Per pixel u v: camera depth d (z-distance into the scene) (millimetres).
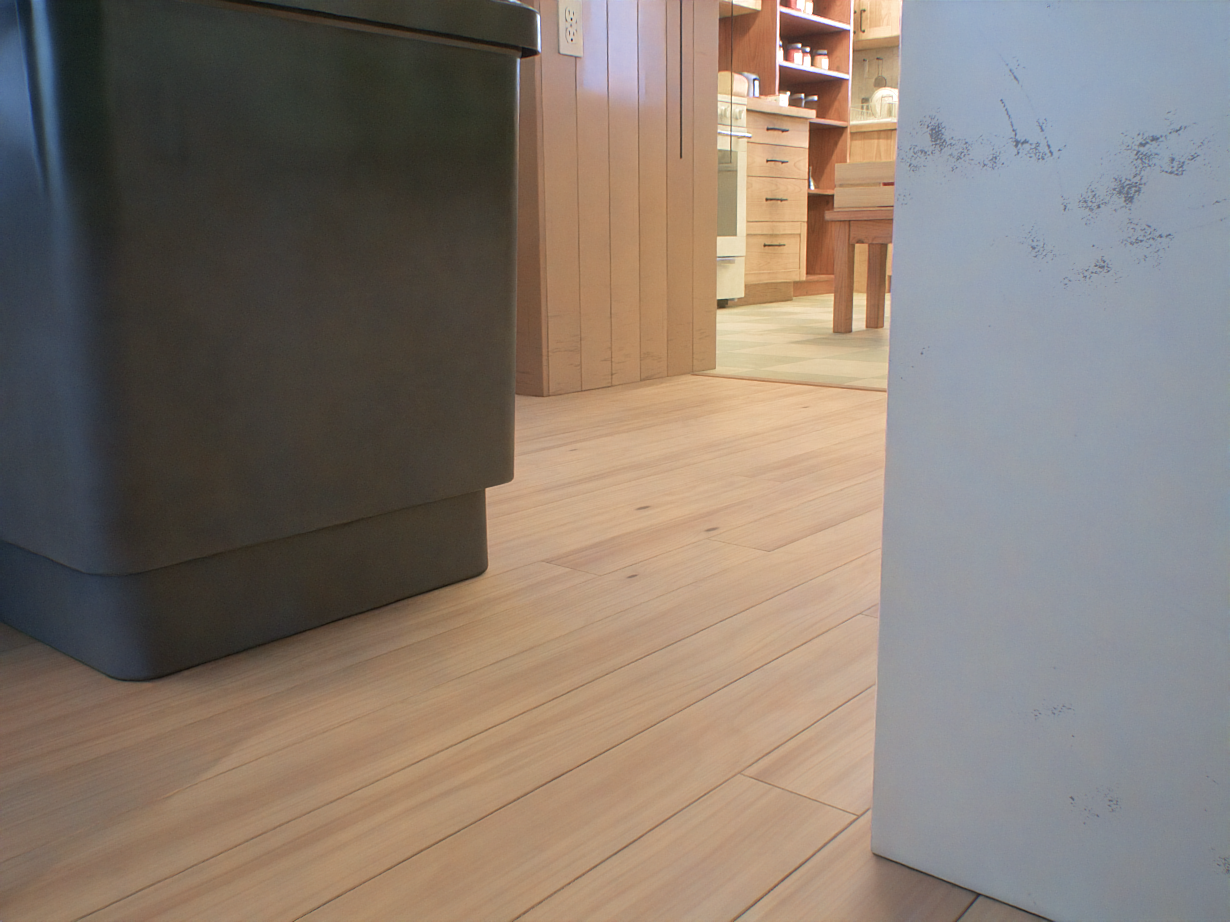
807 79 6005
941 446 529
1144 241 457
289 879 576
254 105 801
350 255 887
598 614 975
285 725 759
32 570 902
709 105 2605
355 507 935
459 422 1009
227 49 778
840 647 891
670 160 2518
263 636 905
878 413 2047
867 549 1166
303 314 863
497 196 997
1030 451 502
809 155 6226
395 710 781
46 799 662
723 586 1049
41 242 743
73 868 588
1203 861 482
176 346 787
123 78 726
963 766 549
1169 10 438
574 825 626
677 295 2599
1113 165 460
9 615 950
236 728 755
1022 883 538
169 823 633
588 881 571
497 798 657
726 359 2964
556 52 2203
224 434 828
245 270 818
